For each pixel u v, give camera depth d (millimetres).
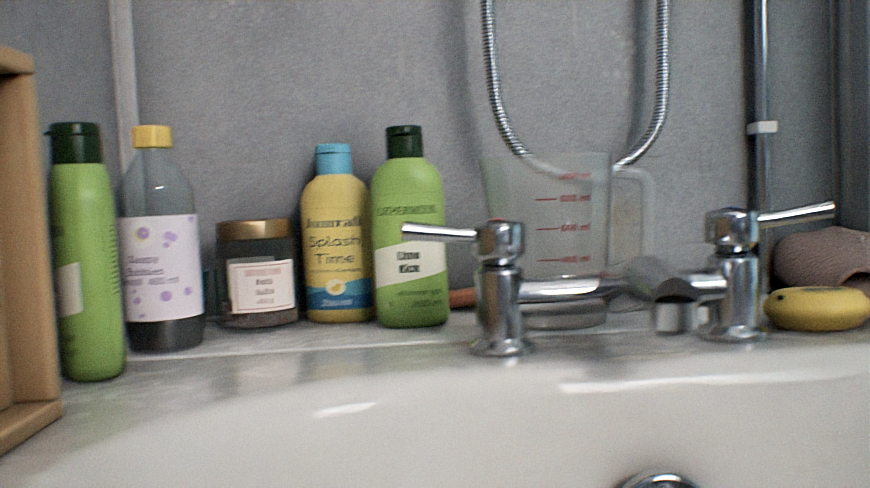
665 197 803
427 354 570
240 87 771
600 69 790
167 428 426
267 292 697
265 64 771
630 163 742
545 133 791
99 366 527
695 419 510
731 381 514
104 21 730
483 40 711
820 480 514
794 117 805
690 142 801
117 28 757
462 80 783
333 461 485
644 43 791
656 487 486
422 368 525
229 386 500
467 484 501
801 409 514
